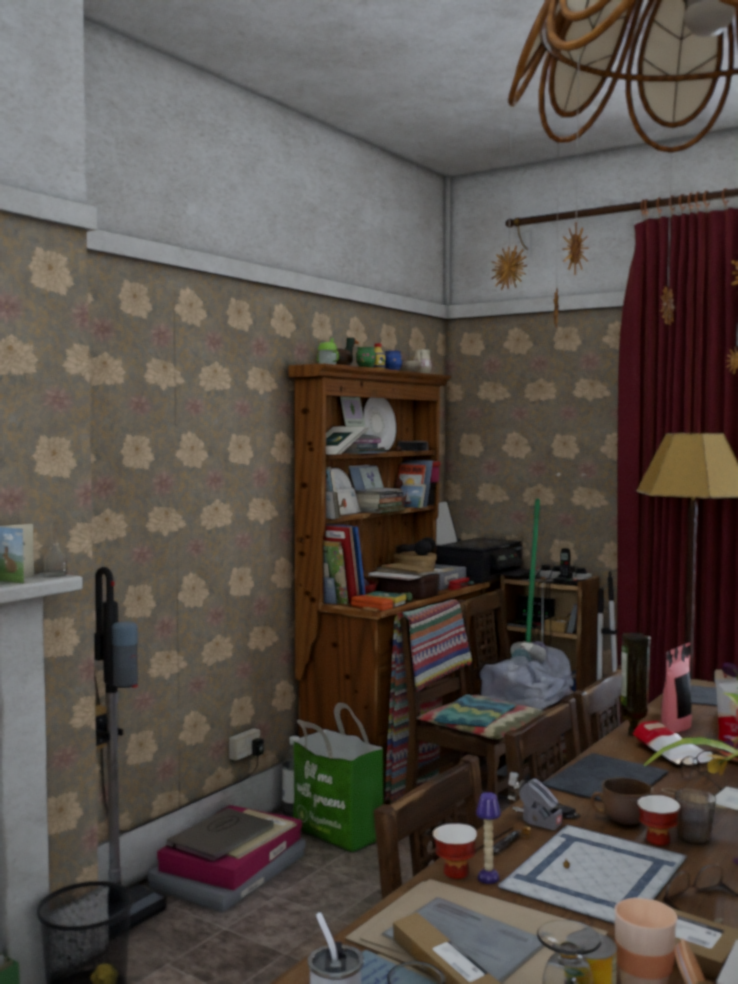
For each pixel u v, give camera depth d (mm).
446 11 2970
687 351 4119
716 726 2769
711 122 1319
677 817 1975
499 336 4823
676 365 4163
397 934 1579
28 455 2636
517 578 4622
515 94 1128
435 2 2907
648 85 1314
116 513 3219
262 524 3846
